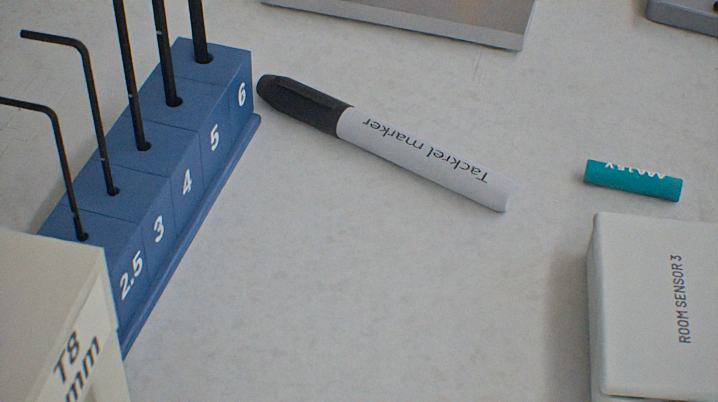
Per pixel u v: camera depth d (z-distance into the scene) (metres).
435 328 0.450
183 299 0.458
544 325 0.452
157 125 0.473
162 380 0.428
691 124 0.546
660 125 0.544
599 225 0.459
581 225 0.493
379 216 0.495
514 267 0.475
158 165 0.455
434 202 0.502
